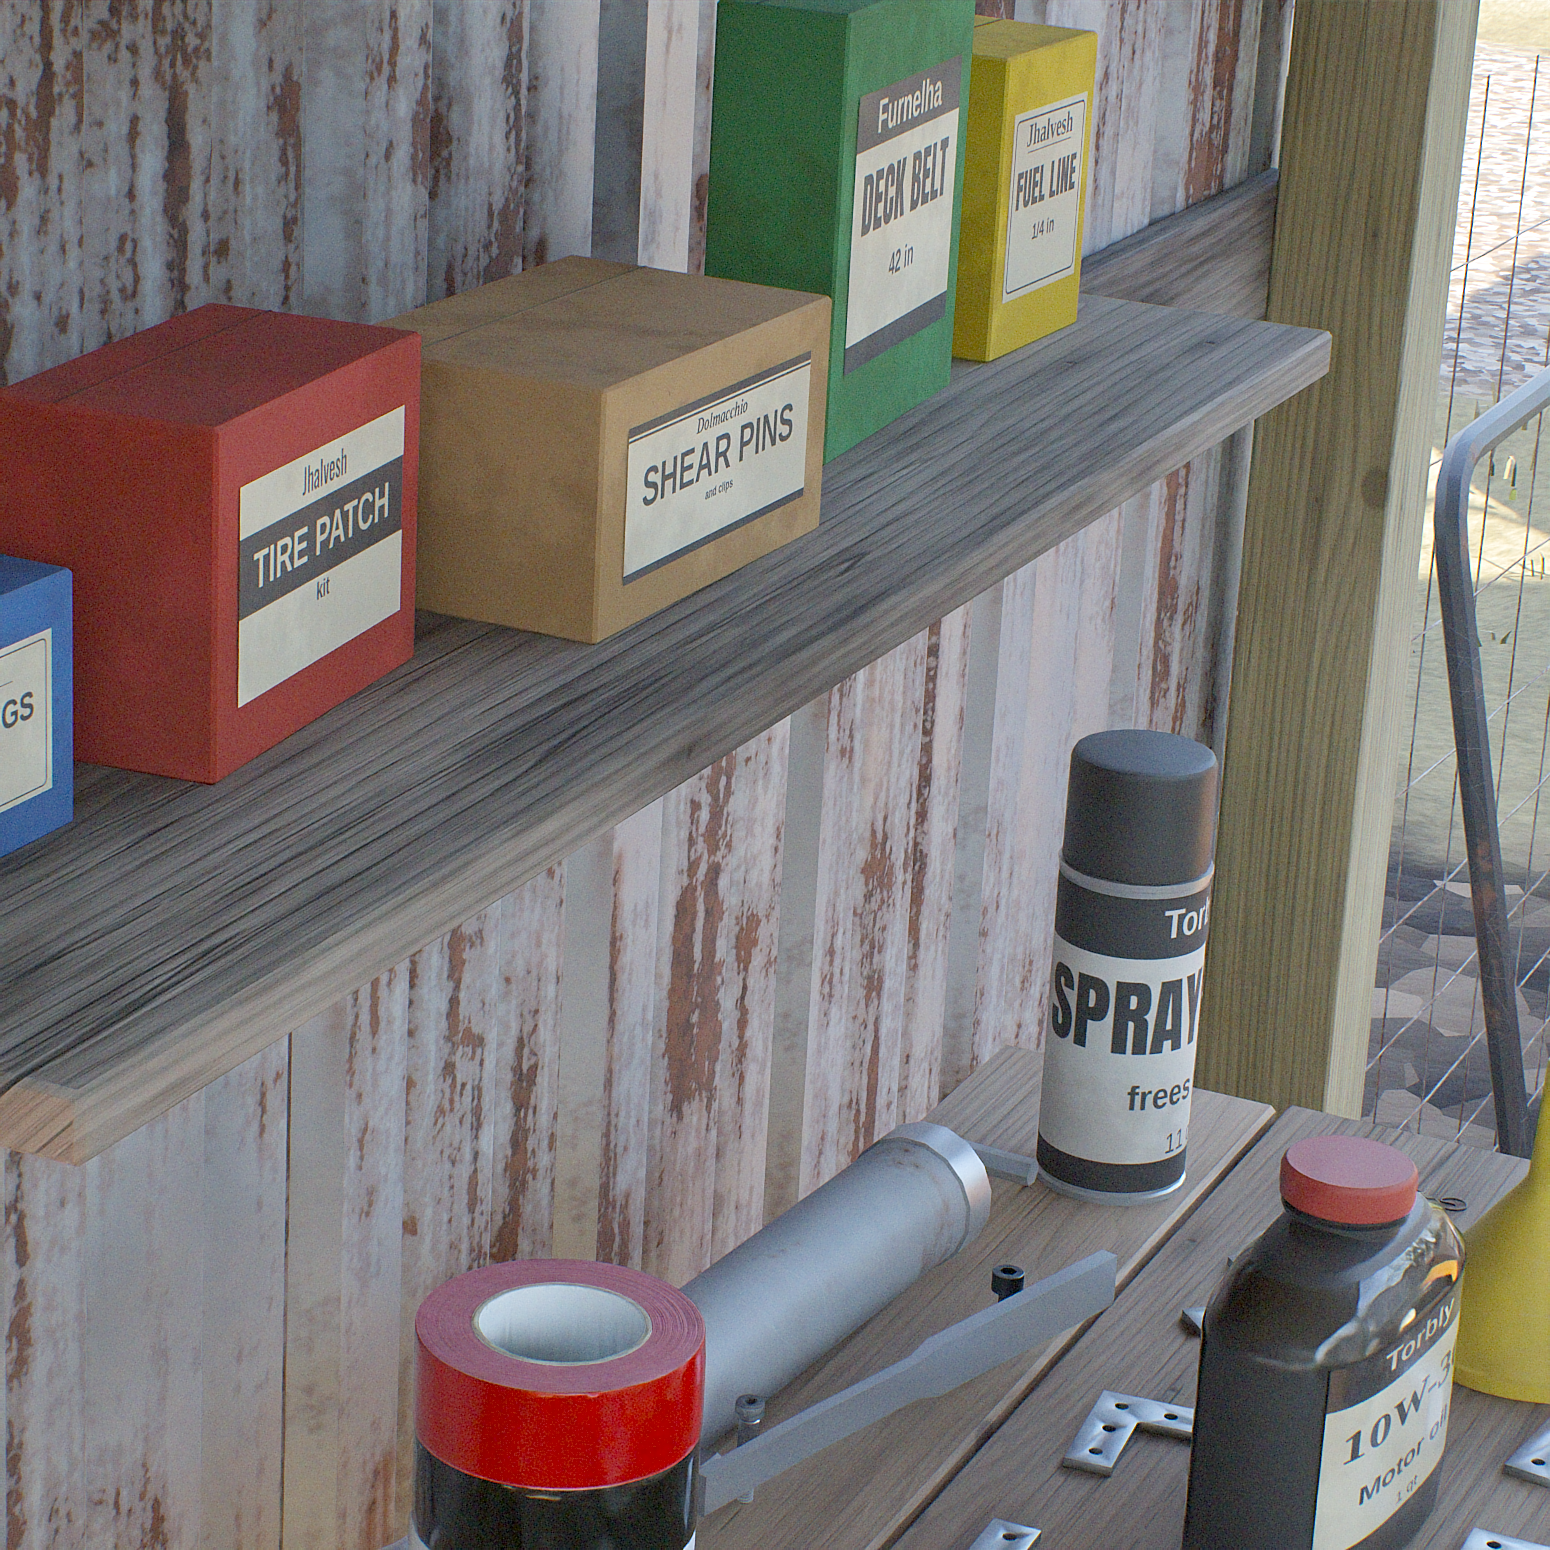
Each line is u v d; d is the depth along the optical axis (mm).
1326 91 2431
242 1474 1617
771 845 1988
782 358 1347
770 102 1443
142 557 1113
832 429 1477
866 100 1452
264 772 1140
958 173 1565
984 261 1625
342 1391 1682
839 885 2079
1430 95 2407
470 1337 1364
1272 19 2459
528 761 1160
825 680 1287
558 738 1181
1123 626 2439
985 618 2221
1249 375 1642
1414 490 2535
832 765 2041
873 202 1477
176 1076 969
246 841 1089
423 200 1562
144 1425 1540
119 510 1112
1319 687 2537
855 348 1485
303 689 1171
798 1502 1564
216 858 1076
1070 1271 1674
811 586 1336
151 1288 1526
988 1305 1728
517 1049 1773
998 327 1639
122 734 1132
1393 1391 1503
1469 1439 1640
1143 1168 1823
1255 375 1643
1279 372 1666
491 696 1213
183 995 989
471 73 1578
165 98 1389
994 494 1454
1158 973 1793
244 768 1143
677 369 1278
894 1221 1693
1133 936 1786
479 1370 1343
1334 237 2454
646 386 1261
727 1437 1609
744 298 1363
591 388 1240
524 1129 1794
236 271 1449
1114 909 1784
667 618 1295
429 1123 1709
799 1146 2097
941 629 2144
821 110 1437
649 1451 1351
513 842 1108
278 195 1466
